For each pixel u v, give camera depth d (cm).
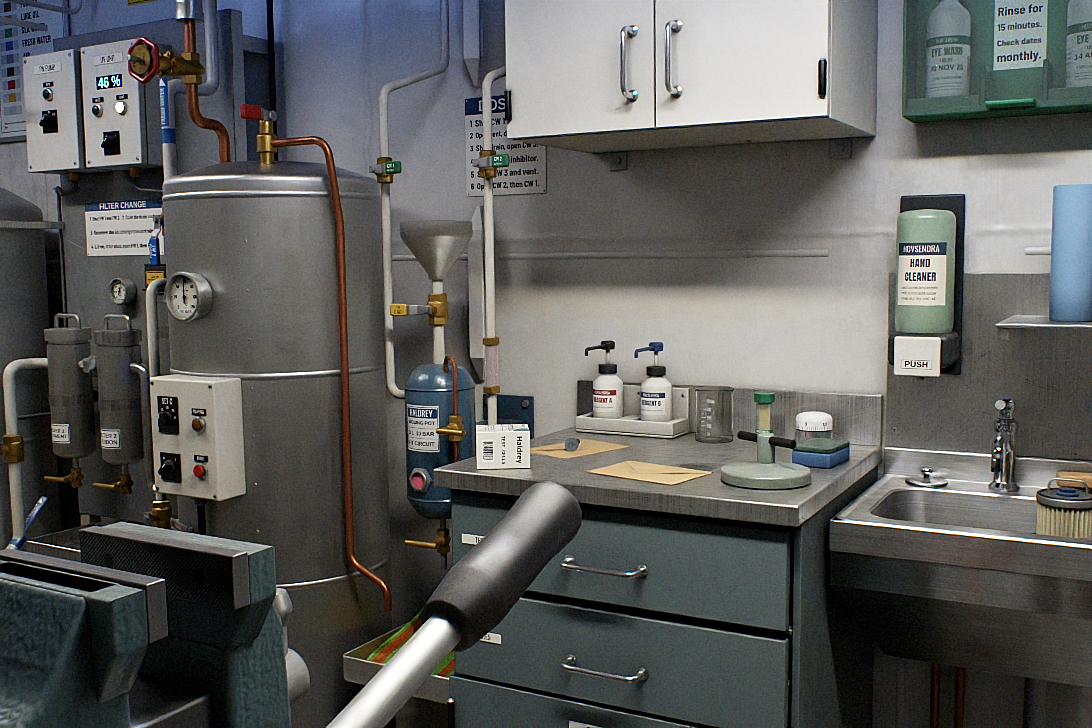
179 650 62.6
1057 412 175.4
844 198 189.0
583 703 167.0
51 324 296.4
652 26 169.6
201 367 203.2
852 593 158.8
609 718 164.6
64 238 269.4
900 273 176.7
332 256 204.0
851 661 178.2
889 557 154.1
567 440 187.5
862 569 156.3
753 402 199.3
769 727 152.1
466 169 226.0
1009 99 162.5
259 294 199.3
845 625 173.5
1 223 253.9
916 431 186.6
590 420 206.8
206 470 197.7
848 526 156.5
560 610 167.0
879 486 178.8
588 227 213.8
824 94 157.3
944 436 184.4
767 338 198.2
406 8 229.7
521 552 41.4
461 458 200.6
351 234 207.2
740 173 197.7
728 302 201.2
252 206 197.6
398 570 245.3
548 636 168.5
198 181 199.1
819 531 157.2
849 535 156.6
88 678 52.0
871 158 186.1
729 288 200.9
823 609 161.1
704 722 156.9
